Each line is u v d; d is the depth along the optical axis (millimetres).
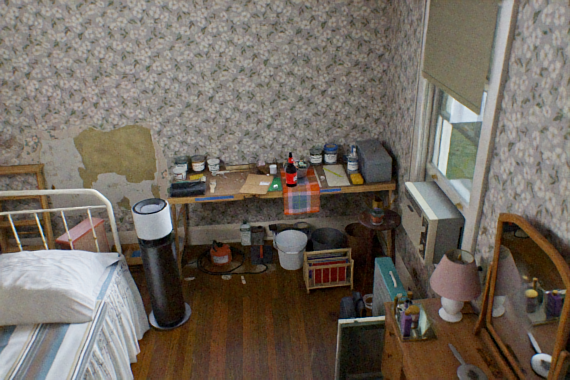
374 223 3545
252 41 3723
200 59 3756
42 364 2384
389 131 3973
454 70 2529
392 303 2564
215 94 3892
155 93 3851
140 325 3421
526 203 1994
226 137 4069
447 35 2594
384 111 4070
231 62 3784
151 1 3537
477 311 2529
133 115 3919
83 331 2589
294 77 3877
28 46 3615
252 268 4135
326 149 4030
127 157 4083
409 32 3312
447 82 2630
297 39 3742
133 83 3799
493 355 2199
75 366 2371
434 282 2346
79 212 4288
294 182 3694
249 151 4143
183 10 3582
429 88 3043
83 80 3760
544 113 1829
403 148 3623
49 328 2615
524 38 1929
